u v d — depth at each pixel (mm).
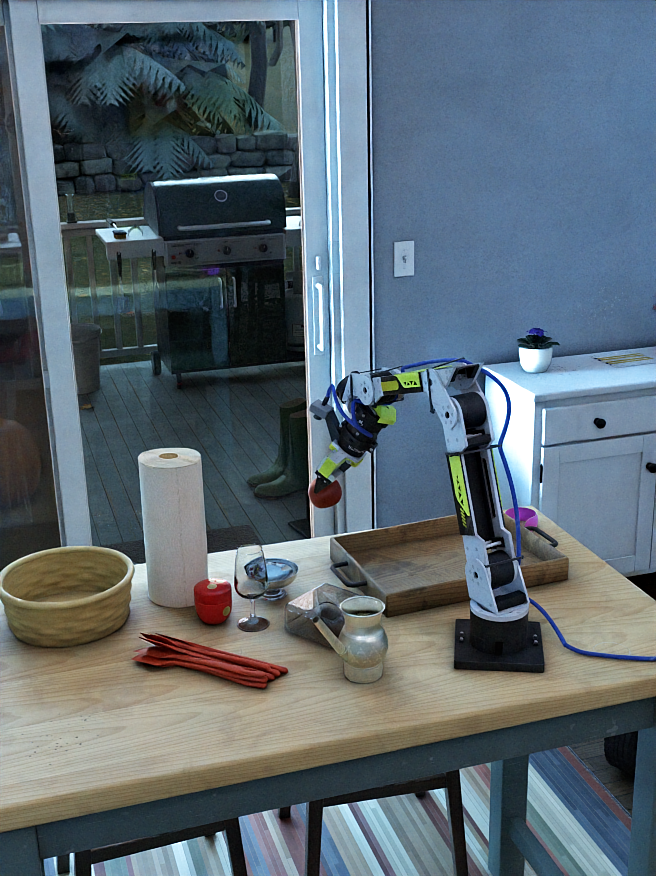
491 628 1796
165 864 2708
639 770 1934
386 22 3421
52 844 1599
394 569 2134
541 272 3835
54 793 1519
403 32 3446
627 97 3735
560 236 3815
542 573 2064
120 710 1708
